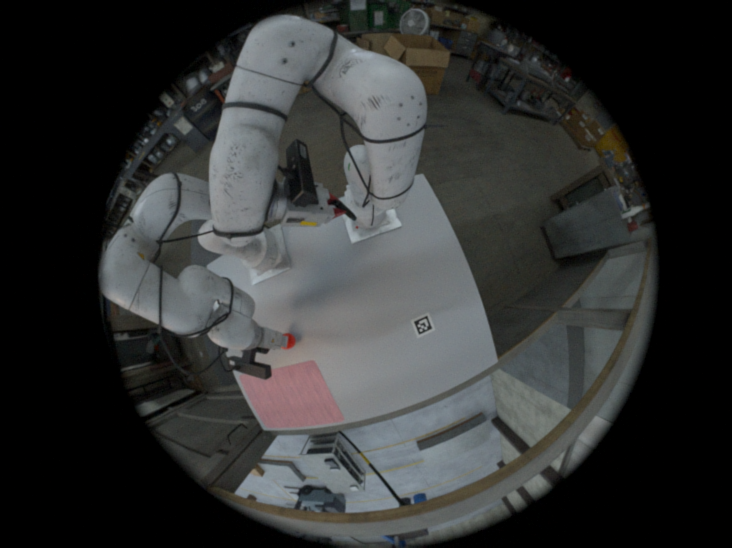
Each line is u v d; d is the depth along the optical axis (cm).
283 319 52.7
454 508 12.8
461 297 54.0
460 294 54.1
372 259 55.5
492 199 137.9
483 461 347.6
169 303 12.7
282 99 10.3
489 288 126.4
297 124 152.1
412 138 14.8
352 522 12.4
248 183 13.0
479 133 151.8
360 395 49.3
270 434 57.9
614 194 45.2
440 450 330.2
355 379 50.2
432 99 160.7
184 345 114.8
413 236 56.7
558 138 165.8
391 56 107.9
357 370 50.6
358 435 381.5
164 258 129.2
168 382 103.7
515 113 166.8
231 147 9.7
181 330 14.4
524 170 145.7
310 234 56.7
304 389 49.0
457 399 399.1
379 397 49.2
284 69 7.4
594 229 71.9
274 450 356.6
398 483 340.5
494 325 103.4
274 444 362.2
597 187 76.9
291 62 7.0
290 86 9.5
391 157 16.7
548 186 144.1
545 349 192.2
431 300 53.8
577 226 88.7
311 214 27.8
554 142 161.8
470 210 135.7
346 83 9.8
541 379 199.9
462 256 55.9
